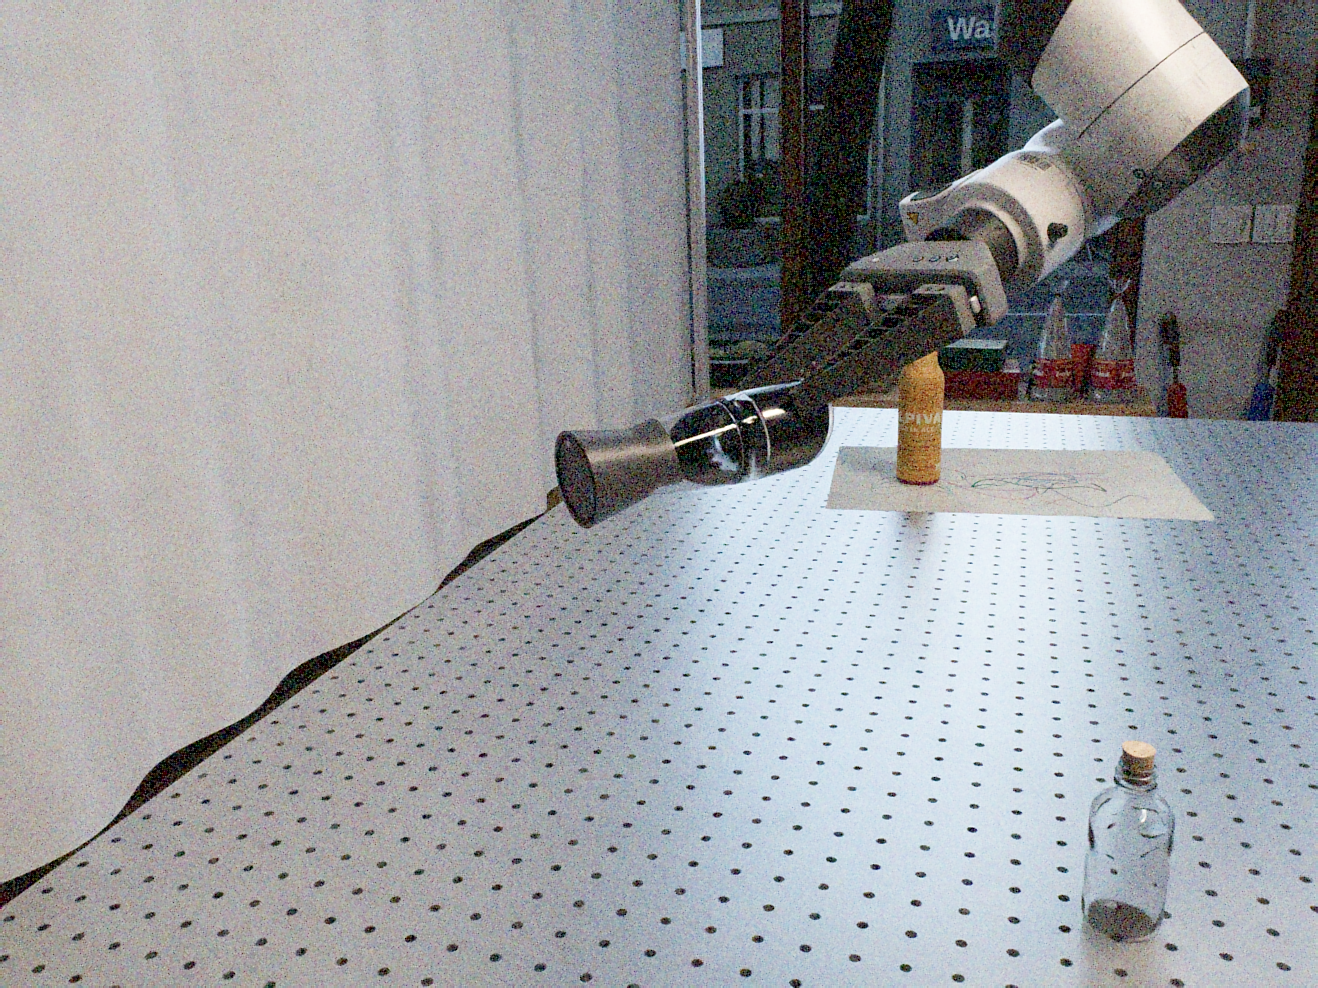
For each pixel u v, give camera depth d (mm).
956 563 1044
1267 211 2470
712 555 1094
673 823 643
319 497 873
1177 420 1573
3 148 588
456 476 1087
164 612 729
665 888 585
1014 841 612
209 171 745
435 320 1029
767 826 636
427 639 919
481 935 554
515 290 1168
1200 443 1442
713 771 698
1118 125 671
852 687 803
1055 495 1242
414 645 908
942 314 654
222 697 776
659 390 1713
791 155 2870
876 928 547
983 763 694
